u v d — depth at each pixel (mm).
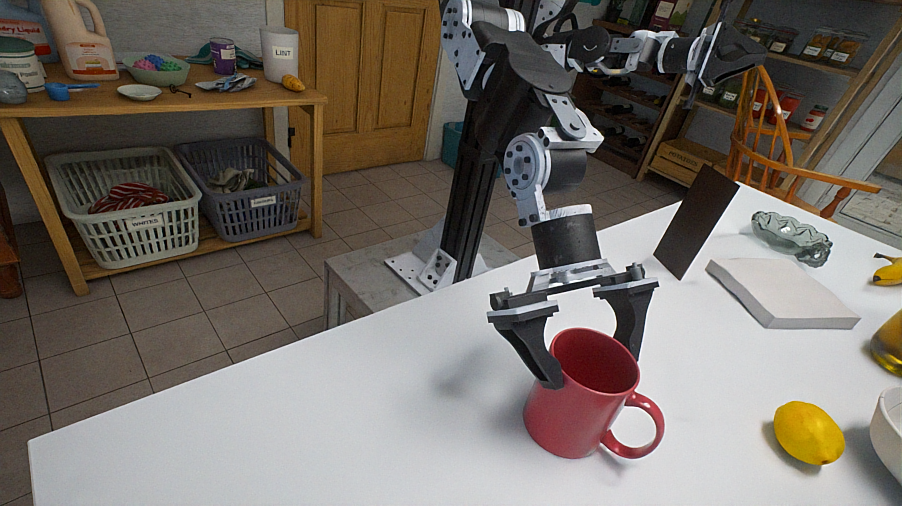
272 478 362
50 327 1322
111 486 338
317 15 1918
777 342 635
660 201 2928
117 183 1728
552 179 389
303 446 389
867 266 892
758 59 692
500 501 380
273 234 1809
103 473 344
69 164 1655
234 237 1703
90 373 1224
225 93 1438
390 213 2195
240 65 1662
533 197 387
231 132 1953
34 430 1083
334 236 1953
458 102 2697
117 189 1570
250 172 1842
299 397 427
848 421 533
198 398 407
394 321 533
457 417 441
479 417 445
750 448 474
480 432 432
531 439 435
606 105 3451
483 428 436
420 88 2464
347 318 1566
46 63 1364
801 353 624
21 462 1024
